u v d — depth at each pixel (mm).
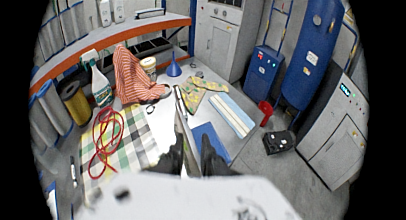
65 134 331
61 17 334
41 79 213
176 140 107
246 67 2361
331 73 882
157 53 936
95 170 301
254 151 1392
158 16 799
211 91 671
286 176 1144
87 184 259
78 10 421
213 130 491
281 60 1484
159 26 656
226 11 1605
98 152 350
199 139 456
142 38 2145
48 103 222
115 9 628
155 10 773
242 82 2437
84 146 345
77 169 275
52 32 307
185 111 516
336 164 744
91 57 361
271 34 1792
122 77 503
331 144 812
